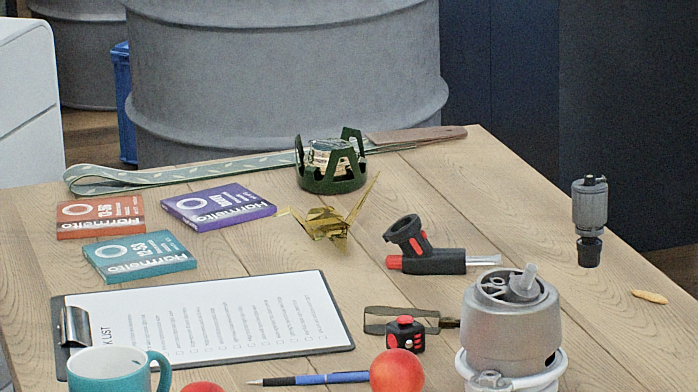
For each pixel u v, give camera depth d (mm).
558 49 4003
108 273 2149
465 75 4606
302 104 3334
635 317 2011
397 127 3419
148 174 2485
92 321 2039
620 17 4022
